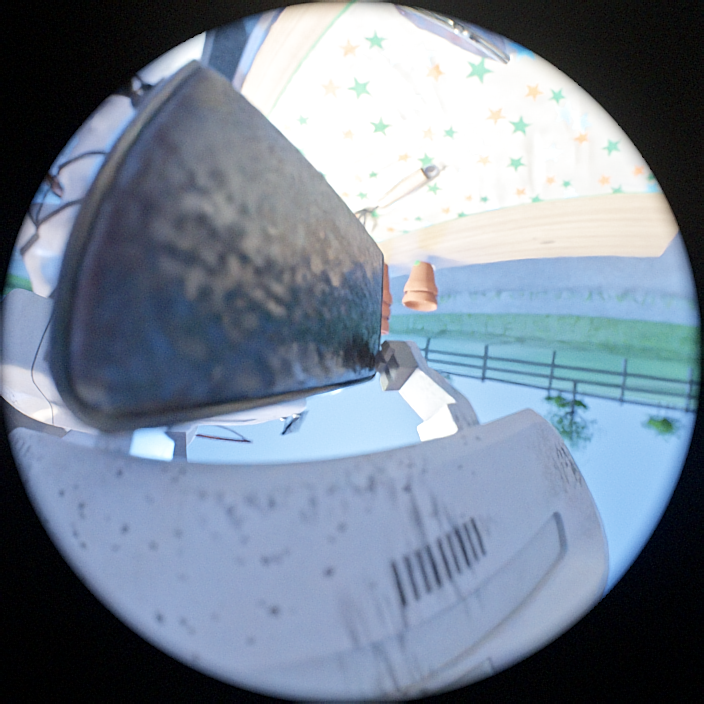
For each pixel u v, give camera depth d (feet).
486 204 0.919
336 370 0.211
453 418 0.199
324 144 0.743
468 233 1.269
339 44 0.236
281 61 0.292
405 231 1.462
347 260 0.212
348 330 0.224
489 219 1.044
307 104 0.506
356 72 0.351
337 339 0.205
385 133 0.640
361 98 0.469
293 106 0.513
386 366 0.279
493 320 10.506
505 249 1.291
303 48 0.248
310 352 0.167
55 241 0.373
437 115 0.484
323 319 0.180
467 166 0.709
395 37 0.193
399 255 1.885
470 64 0.223
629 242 0.518
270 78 0.362
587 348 9.439
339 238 0.194
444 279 7.147
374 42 0.222
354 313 0.235
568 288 4.567
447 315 12.148
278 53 0.256
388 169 0.870
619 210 0.411
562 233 0.839
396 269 2.222
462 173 0.765
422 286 1.636
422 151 0.700
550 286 4.969
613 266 2.569
